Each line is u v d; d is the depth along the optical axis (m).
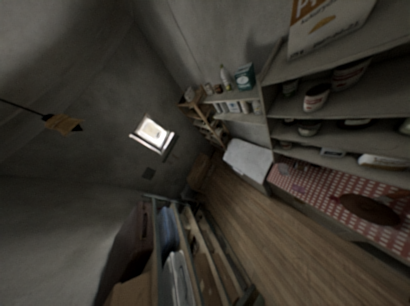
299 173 1.271
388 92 0.551
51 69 1.272
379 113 0.533
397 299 1.300
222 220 2.419
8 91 1.161
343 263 1.440
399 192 0.933
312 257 1.540
